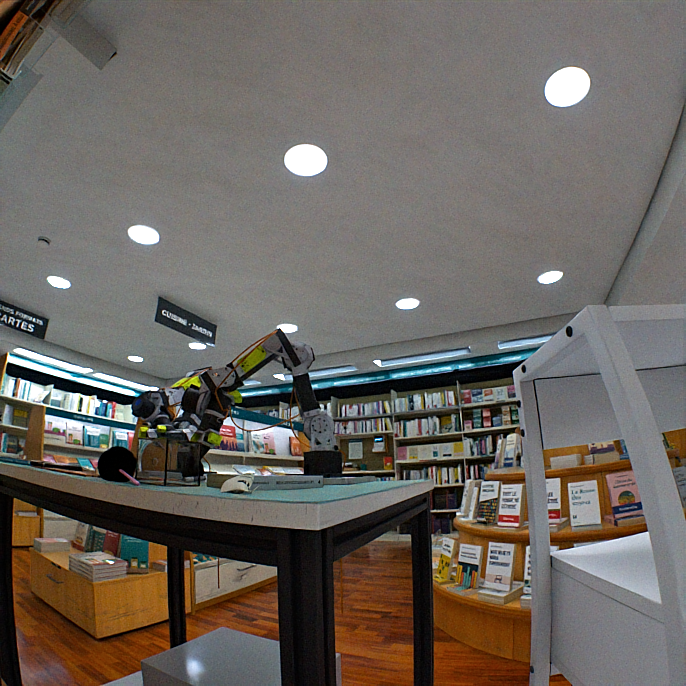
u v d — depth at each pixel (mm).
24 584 1690
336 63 1287
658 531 188
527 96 1387
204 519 380
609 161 1693
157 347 4513
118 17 958
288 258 2718
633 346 357
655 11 848
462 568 1646
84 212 2012
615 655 224
